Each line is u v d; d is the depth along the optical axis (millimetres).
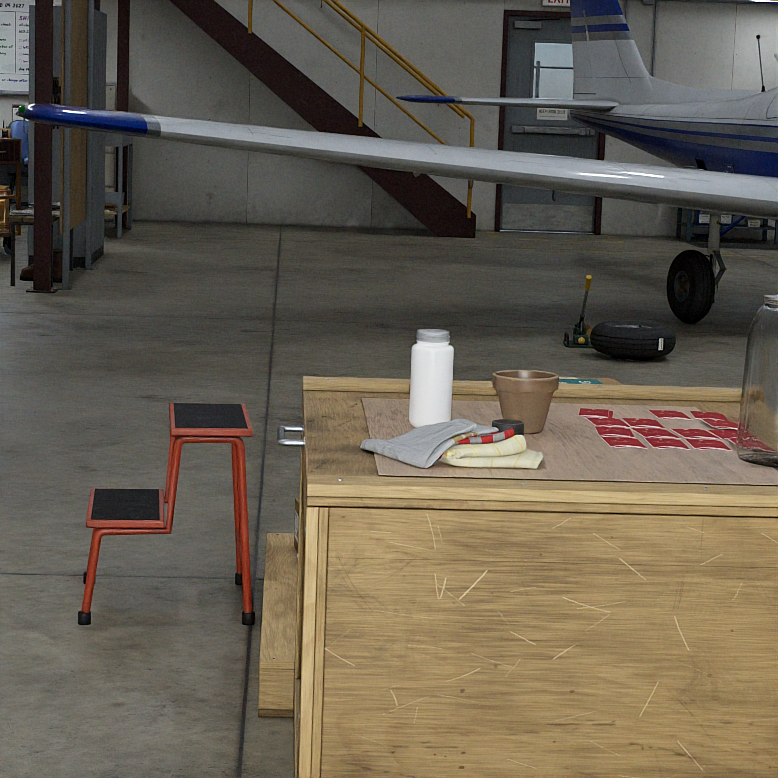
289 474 6821
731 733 2909
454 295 13149
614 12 16091
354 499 2830
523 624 2870
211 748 3967
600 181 10940
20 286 12749
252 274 14138
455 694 2880
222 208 19376
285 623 4455
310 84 18270
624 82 15871
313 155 10532
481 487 2842
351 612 2855
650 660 2887
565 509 2848
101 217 15085
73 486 6492
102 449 7167
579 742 2900
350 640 2861
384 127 19336
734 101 13786
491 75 19312
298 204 19405
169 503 4841
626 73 15842
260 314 11642
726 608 2881
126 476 6688
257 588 5249
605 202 19548
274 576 4882
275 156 19326
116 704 4227
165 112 19214
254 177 19346
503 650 2874
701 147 13972
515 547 2852
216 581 5308
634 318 12129
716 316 12407
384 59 19240
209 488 6536
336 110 18316
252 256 15660
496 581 2858
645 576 2868
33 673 4429
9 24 19001
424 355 3388
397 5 19170
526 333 11161
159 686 4364
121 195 16979
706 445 3335
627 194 11069
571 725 2896
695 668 2892
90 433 7486
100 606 5014
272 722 4143
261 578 5357
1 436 7358
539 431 3408
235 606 5059
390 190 18449
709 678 2895
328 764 2886
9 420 7710
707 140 13853
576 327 10739
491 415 3585
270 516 6139
